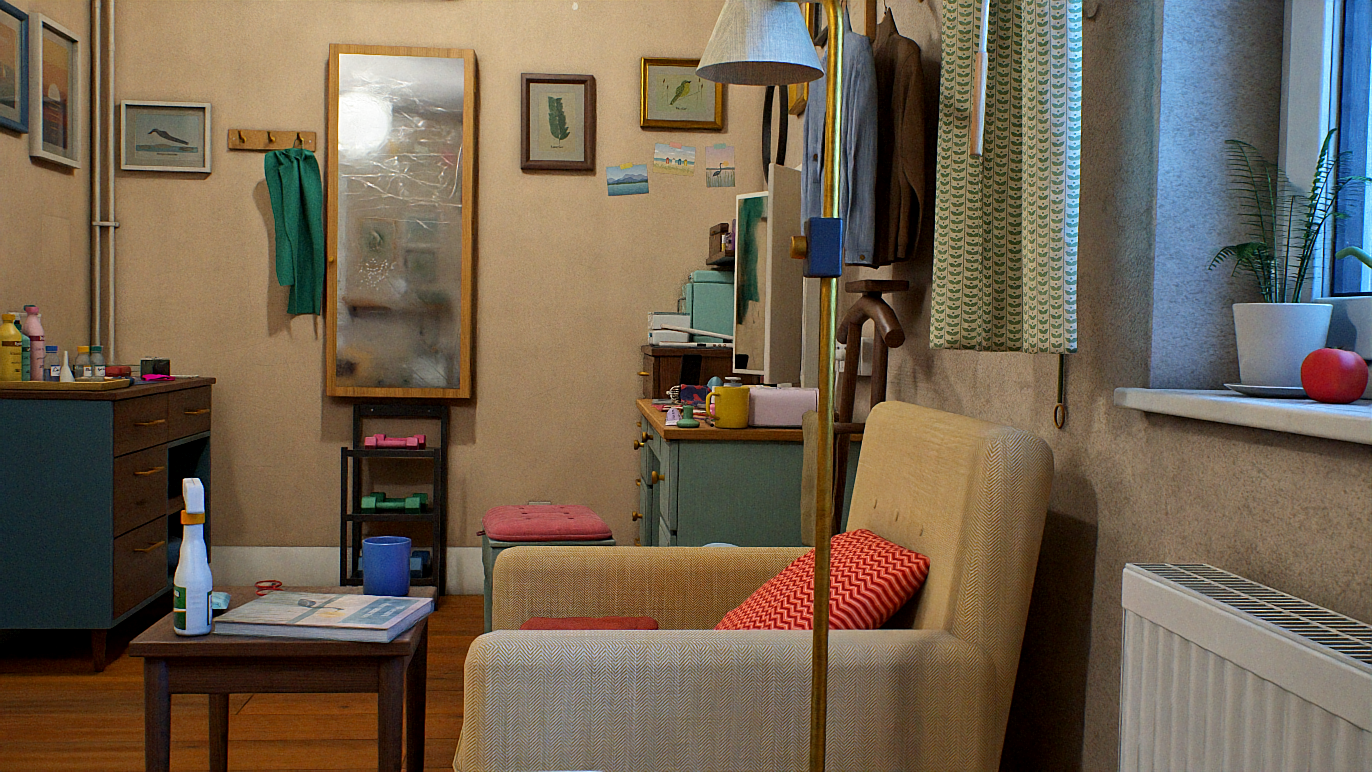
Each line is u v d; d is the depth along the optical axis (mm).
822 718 1549
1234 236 1579
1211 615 1169
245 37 4576
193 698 3363
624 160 4721
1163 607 1263
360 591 2243
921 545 1847
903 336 2435
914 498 1921
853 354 2771
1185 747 1216
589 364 4743
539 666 1599
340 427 4668
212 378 4485
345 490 4395
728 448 2946
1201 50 1564
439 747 3015
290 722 3180
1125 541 1641
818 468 1539
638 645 1621
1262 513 1320
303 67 4599
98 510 3537
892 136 2478
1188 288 1576
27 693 3377
